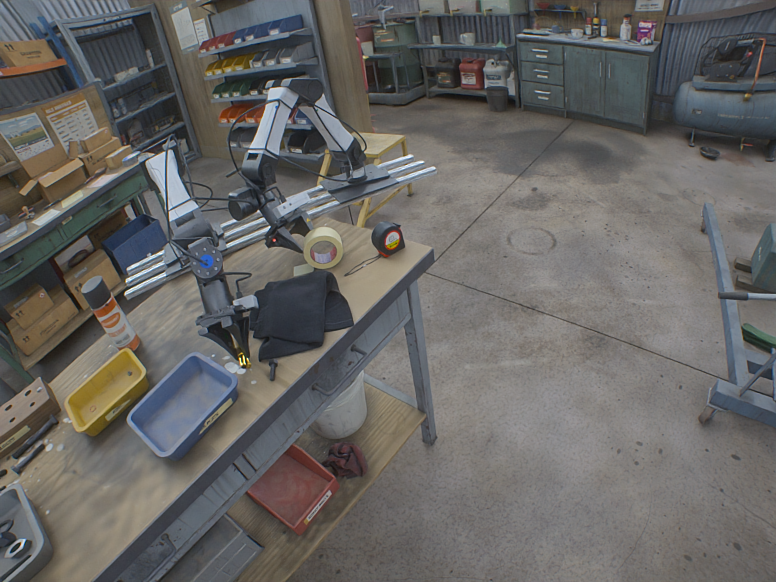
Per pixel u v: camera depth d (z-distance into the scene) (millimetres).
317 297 922
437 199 3001
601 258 2263
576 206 2705
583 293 2078
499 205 2829
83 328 2526
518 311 2058
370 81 5466
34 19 3292
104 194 2148
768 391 1414
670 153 3246
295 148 3276
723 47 2748
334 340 867
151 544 642
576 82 3683
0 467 703
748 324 1624
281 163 3940
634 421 1486
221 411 741
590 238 2417
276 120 980
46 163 2212
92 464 688
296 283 983
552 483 1380
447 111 4560
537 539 1233
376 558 1279
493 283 2240
